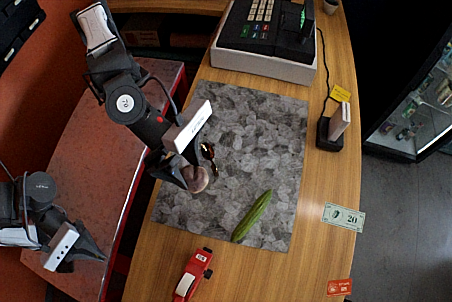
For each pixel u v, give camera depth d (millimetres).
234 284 624
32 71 987
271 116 839
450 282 1231
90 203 695
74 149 774
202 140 805
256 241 672
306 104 859
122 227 702
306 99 872
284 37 789
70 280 588
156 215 706
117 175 734
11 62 816
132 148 771
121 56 354
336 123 695
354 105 863
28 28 812
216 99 870
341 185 735
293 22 826
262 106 856
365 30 1469
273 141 800
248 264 647
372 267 1418
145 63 926
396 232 1509
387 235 1508
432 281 1280
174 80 883
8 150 931
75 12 411
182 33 1530
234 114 843
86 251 420
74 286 581
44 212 356
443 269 1304
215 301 603
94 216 678
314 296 596
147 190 1377
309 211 706
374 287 1350
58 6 990
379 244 1485
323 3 1170
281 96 874
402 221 1541
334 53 983
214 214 707
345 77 923
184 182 449
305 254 652
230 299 605
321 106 860
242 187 739
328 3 1072
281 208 709
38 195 311
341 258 639
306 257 648
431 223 1502
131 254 1223
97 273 605
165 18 1572
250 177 751
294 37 790
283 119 833
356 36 1554
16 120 957
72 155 765
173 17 1792
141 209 1331
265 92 881
